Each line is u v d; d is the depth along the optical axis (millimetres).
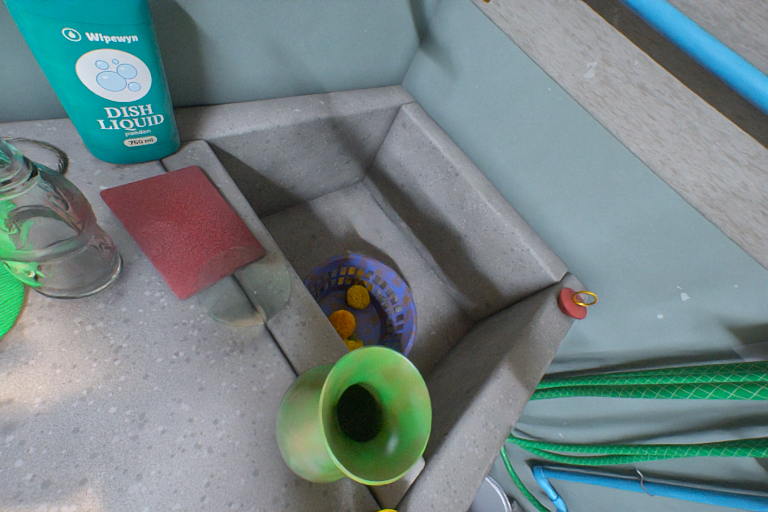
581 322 632
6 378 236
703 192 437
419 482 309
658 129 442
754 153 394
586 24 453
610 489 752
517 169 601
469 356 551
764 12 353
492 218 614
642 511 715
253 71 453
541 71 510
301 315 344
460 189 640
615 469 719
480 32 552
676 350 534
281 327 329
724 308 469
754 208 412
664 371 537
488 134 615
